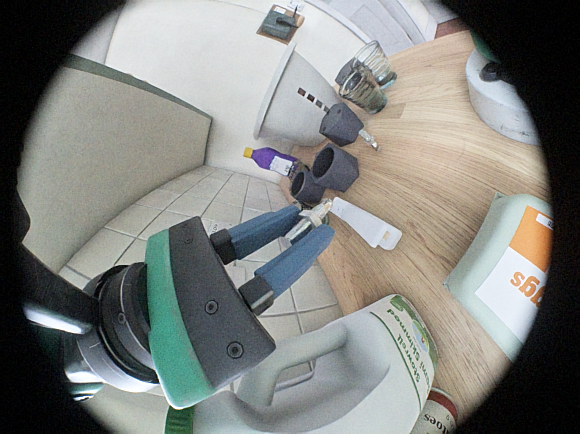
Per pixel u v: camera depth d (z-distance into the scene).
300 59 0.167
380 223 0.113
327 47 0.295
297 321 0.151
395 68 0.093
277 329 0.133
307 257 0.055
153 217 0.190
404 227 0.126
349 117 0.193
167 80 0.271
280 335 0.126
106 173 0.094
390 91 0.125
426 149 0.092
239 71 0.361
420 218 0.105
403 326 0.058
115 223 0.125
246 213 0.350
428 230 0.093
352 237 0.214
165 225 0.192
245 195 0.460
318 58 0.348
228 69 0.341
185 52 0.202
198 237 0.050
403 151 0.128
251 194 0.483
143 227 0.160
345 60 0.345
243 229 0.067
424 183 0.101
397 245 0.131
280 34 0.225
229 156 0.643
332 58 0.343
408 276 0.106
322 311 0.176
